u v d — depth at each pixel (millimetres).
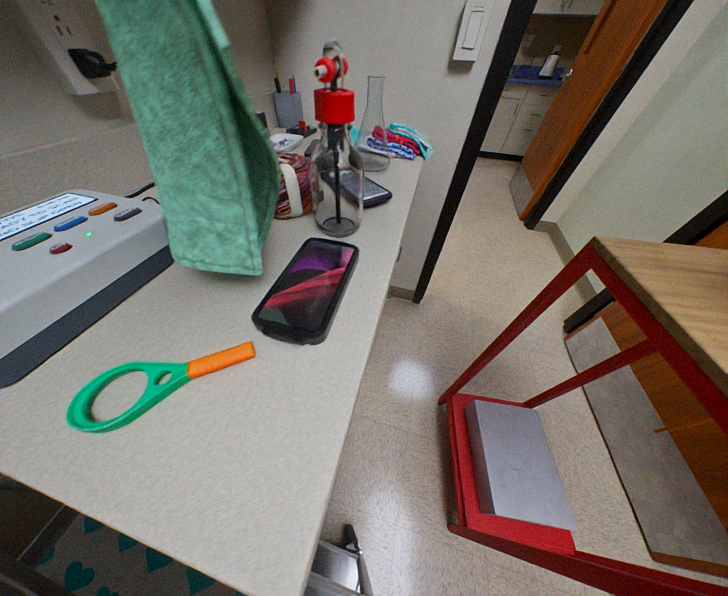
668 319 280
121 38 137
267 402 212
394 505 833
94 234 269
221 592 381
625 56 1411
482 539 589
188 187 192
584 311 1273
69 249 248
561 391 786
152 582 385
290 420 203
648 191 1293
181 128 164
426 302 1498
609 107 1479
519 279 1682
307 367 237
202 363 221
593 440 997
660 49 1280
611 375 1018
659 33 1242
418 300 1460
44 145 362
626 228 1371
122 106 449
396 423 1014
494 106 729
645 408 869
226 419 202
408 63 717
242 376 228
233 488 171
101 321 265
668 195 1184
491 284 1635
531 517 641
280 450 188
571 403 1099
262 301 265
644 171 1345
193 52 132
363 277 330
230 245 228
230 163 178
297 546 153
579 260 417
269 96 794
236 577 143
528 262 1821
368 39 704
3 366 204
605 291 1192
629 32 1399
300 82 828
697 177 1077
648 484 813
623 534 804
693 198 1073
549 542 680
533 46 2946
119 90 414
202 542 153
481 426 791
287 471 179
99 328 258
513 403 944
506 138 3254
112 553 405
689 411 750
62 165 380
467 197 2575
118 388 216
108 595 375
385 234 407
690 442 733
